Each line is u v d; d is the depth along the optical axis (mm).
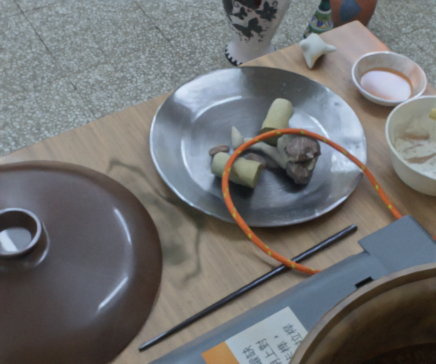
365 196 707
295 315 516
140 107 774
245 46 1869
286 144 703
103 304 592
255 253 659
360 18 1926
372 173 727
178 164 716
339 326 401
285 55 839
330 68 827
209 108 775
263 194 703
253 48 1873
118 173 714
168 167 703
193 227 675
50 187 664
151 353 591
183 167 717
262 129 731
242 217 666
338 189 694
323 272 561
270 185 711
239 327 510
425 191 689
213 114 771
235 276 642
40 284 592
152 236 656
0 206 643
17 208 609
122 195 678
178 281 636
